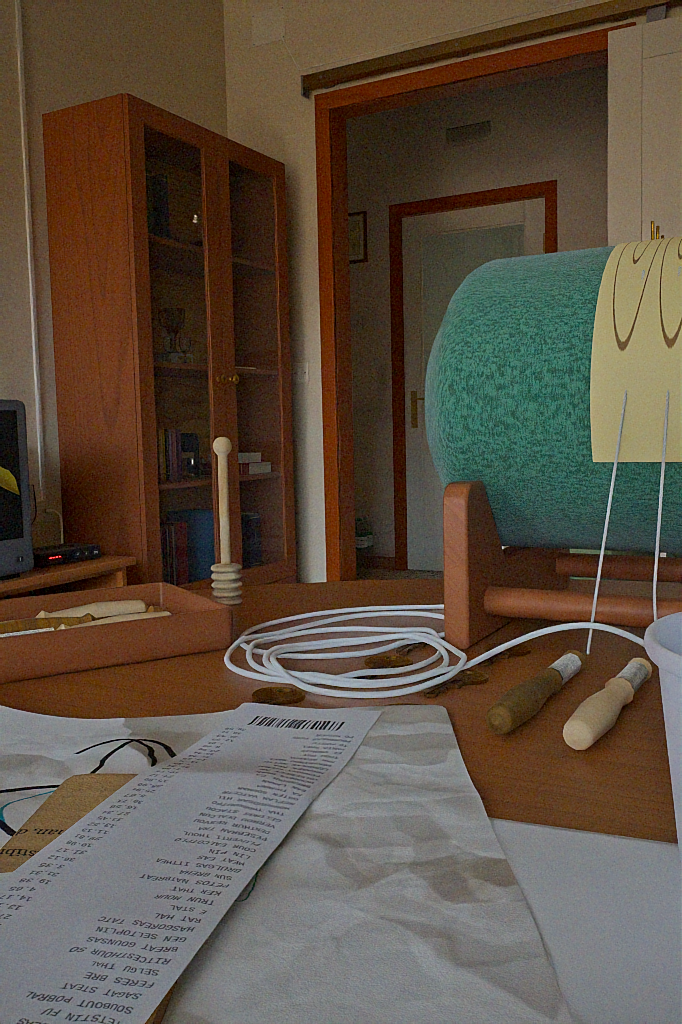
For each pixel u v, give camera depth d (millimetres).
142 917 202
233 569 595
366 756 313
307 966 189
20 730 348
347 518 3777
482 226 5098
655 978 183
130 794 271
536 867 230
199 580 3128
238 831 245
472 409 467
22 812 268
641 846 240
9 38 2815
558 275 469
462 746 324
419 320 5334
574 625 417
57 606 529
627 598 450
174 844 238
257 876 228
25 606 519
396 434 5446
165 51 3460
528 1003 175
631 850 238
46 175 2935
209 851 233
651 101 2943
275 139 3711
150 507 2889
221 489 594
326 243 3626
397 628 502
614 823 258
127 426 2867
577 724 312
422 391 5376
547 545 516
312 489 3781
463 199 5109
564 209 4858
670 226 2951
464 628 464
